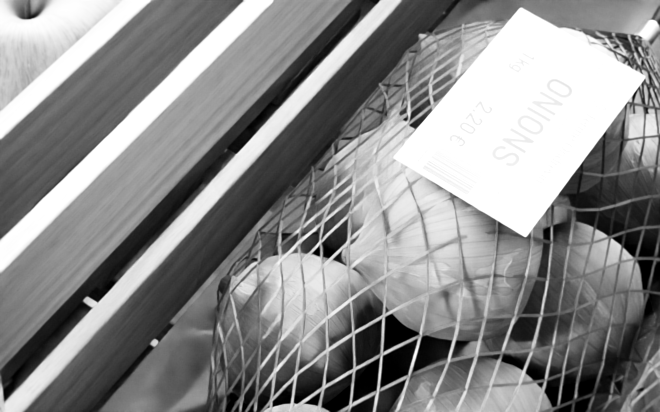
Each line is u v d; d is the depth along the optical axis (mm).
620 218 526
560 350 491
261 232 522
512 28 479
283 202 562
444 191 442
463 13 632
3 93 509
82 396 488
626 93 468
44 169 451
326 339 442
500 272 442
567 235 499
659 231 504
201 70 441
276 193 558
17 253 396
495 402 459
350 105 583
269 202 556
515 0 639
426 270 443
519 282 447
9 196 440
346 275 487
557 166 449
